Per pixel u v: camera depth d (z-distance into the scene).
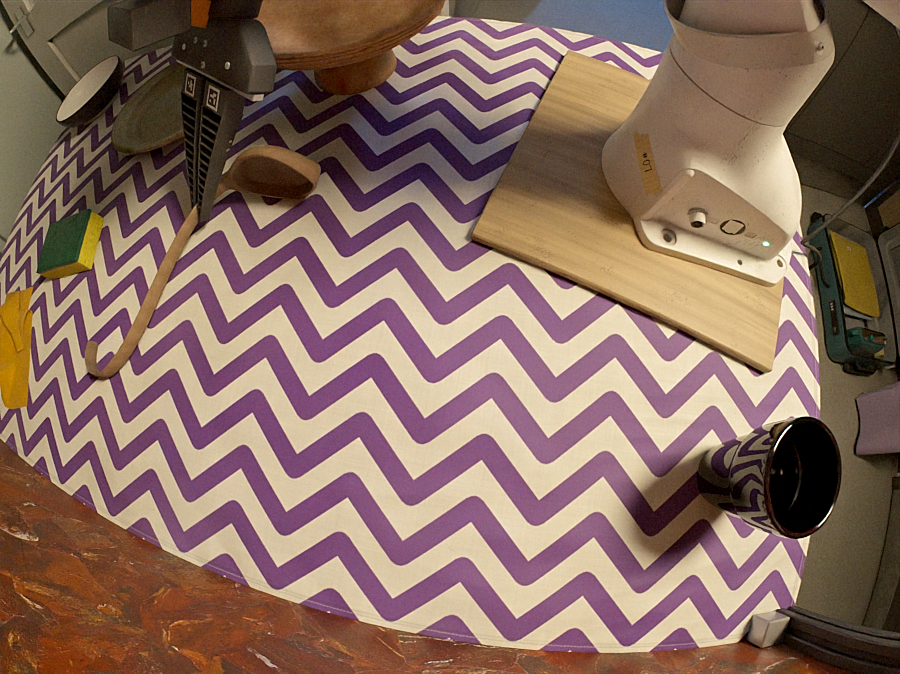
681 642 0.252
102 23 0.499
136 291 0.350
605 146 0.356
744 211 0.271
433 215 0.357
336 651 0.214
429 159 0.374
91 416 0.316
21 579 0.115
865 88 0.630
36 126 0.647
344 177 0.372
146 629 0.157
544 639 0.261
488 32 0.431
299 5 0.363
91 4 0.414
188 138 0.294
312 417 0.312
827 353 1.032
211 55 0.227
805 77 0.151
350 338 0.329
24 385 0.325
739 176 0.247
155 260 0.358
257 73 0.224
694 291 0.320
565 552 0.280
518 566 0.278
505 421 0.308
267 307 0.338
